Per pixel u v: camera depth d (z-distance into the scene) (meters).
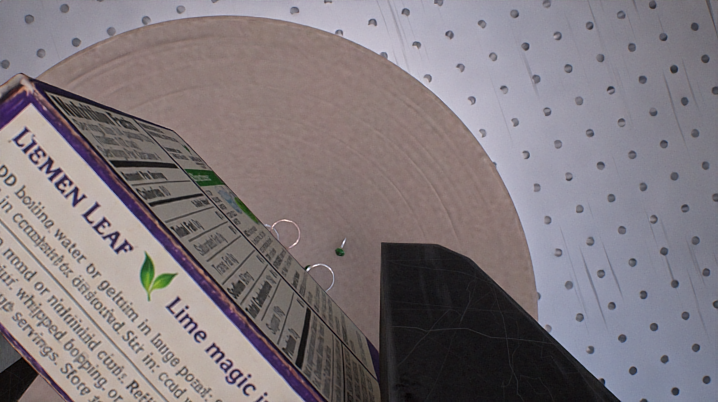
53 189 0.074
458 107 0.391
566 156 0.395
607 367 0.395
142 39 0.258
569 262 0.394
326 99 0.284
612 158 0.397
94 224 0.075
